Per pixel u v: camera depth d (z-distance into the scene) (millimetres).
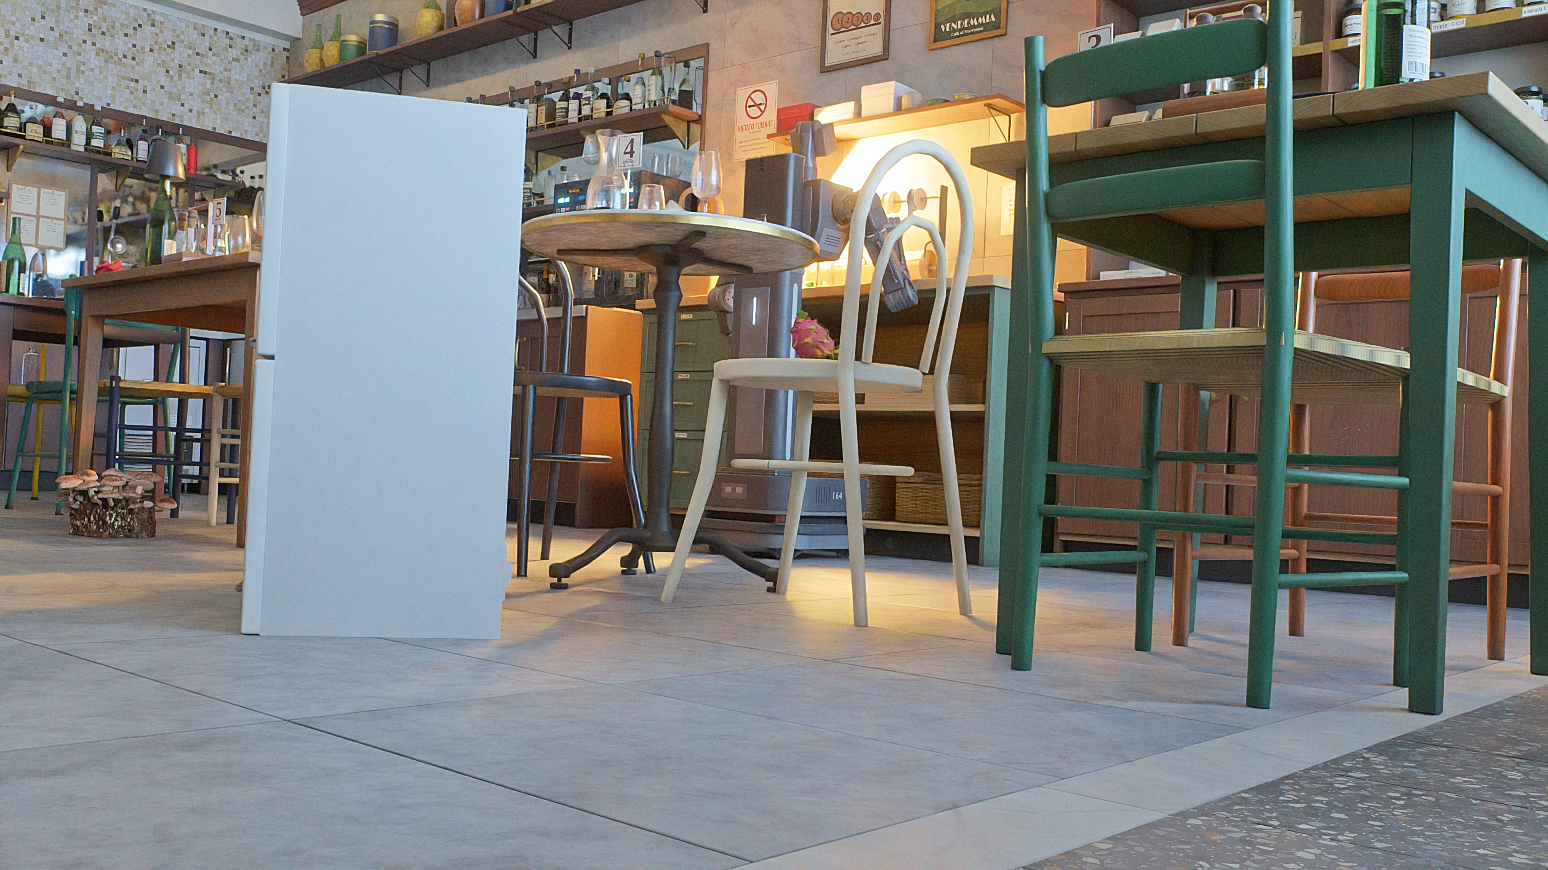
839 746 1285
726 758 1208
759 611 2517
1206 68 1694
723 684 1630
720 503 4151
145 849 856
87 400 4250
